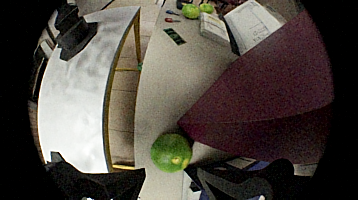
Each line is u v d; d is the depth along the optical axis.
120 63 1.032
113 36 0.221
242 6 0.240
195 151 0.168
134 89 1.027
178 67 0.199
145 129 0.152
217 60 0.243
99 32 0.205
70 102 0.140
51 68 0.098
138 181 0.051
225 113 0.064
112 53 0.211
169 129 0.165
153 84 0.174
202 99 0.163
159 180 0.134
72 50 0.150
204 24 0.230
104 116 0.185
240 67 0.124
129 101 0.981
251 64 0.091
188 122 0.116
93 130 0.156
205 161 0.169
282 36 0.052
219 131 0.070
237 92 0.073
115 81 0.970
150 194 0.118
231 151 0.079
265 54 0.072
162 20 0.224
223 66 0.245
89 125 0.155
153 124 0.158
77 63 0.164
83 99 0.161
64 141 0.102
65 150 0.094
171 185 0.136
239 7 0.256
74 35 0.118
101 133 0.163
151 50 0.189
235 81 0.097
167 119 0.168
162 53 0.196
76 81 0.158
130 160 0.823
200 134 0.111
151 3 1.515
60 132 0.101
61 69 0.131
